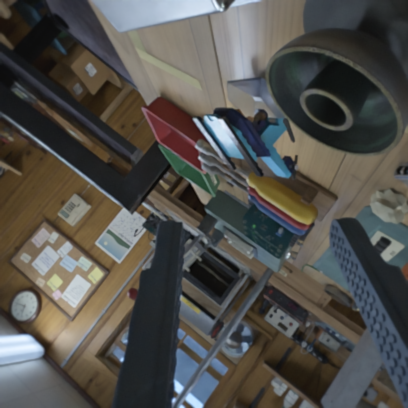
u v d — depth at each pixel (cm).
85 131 93.8
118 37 45.1
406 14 17.8
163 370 10.3
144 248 290.7
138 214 299.6
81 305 282.6
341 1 19.6
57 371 270.1
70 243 299.6
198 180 76.7
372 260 14.1
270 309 238.8
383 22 18.9
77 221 303.9
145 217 298.5
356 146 22.1
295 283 197.9
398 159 29.3
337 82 18.6
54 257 298.5
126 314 276.1
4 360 230.5
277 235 59.1
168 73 44.6
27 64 73.9
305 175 44.1
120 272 287.9
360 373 81.4
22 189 323.9
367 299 13.5
